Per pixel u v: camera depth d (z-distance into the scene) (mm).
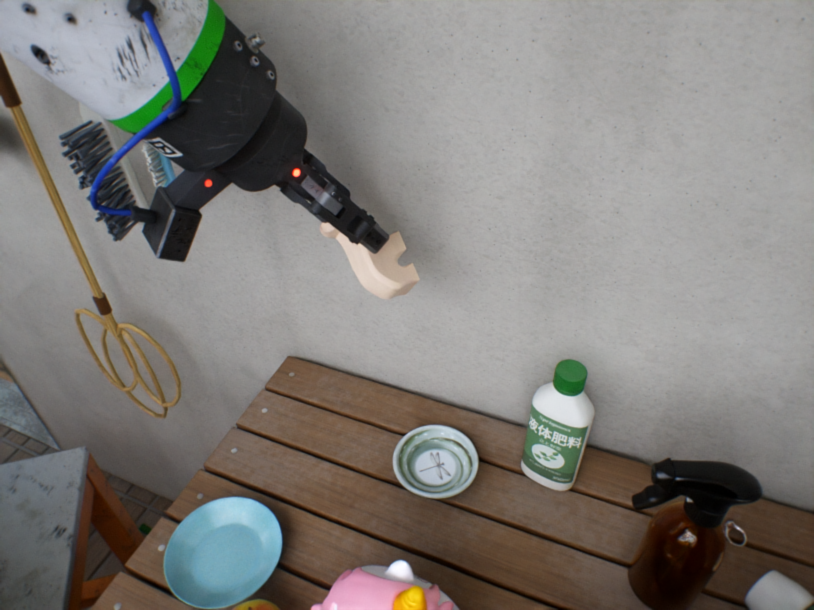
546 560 595
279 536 601
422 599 420
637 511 640
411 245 632
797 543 597
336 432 724
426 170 567
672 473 449
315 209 434
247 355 894
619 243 533
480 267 614
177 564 589
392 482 675
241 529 625
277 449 707
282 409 754
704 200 478
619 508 636
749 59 405
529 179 530
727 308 530
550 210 541
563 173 513
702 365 579
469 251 607
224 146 388
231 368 936
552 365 658
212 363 950
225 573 589
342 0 495
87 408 1290
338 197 438
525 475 679
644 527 618
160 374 1047
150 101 346
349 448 706
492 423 728
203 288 832
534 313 623
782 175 442
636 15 416
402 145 560
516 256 587
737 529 612
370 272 522
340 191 436
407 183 585
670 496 463
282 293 769
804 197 445
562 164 509
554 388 578
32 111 744
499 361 688
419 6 473
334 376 795
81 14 299
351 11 498
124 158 673
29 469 838
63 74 324
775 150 434
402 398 763
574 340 624
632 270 545
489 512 638
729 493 442
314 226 672
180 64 340
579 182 513
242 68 374
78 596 740
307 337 806
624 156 483
